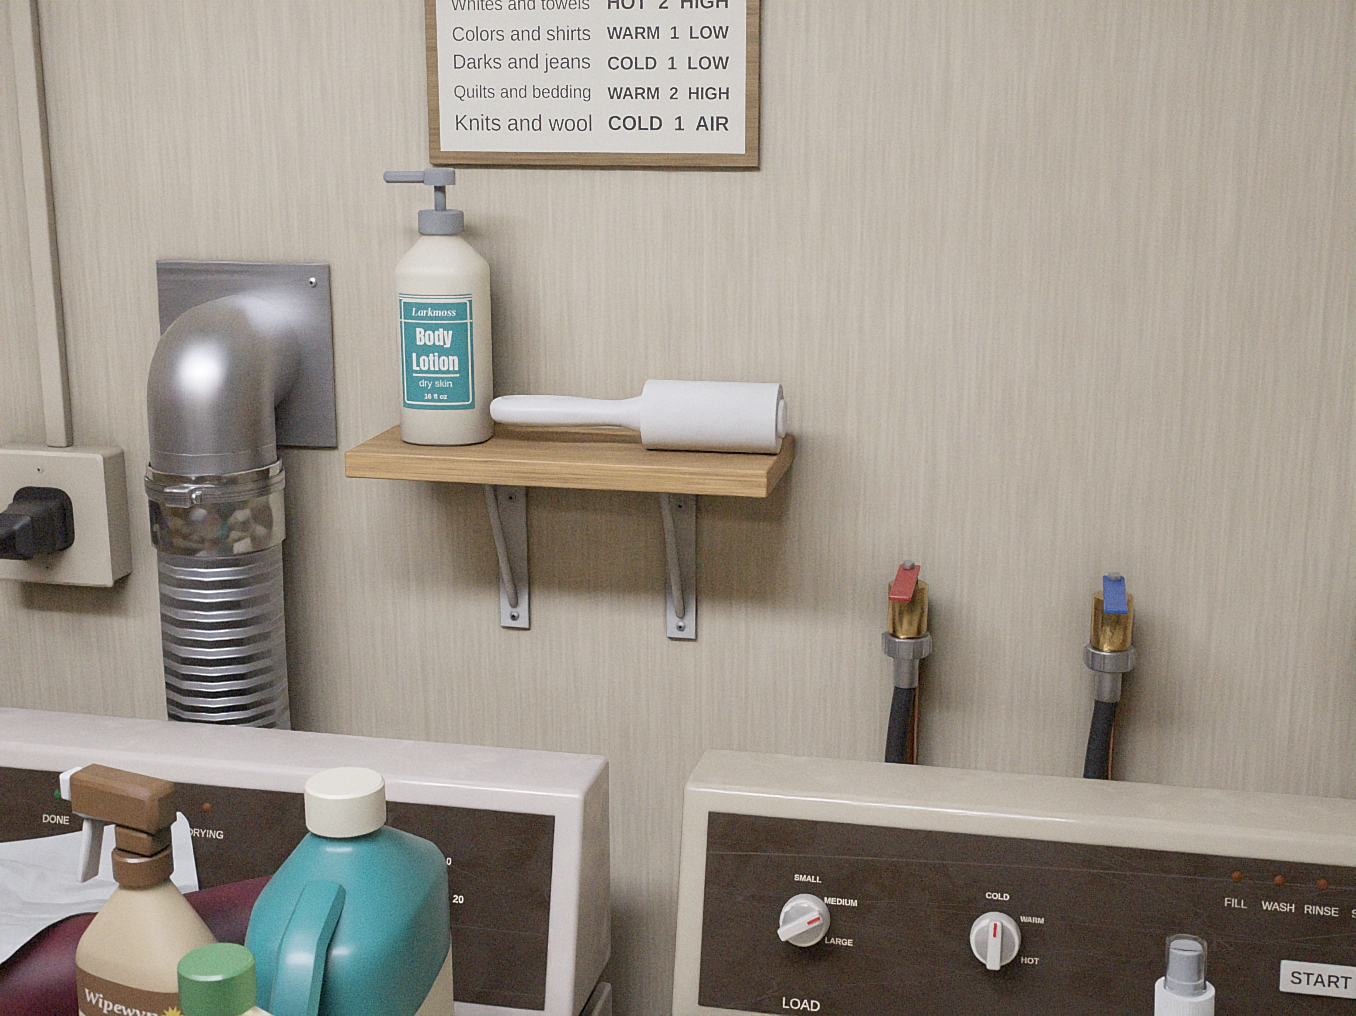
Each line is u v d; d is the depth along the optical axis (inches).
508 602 58.04
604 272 55.01
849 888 48.91
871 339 53.73
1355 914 46.20
